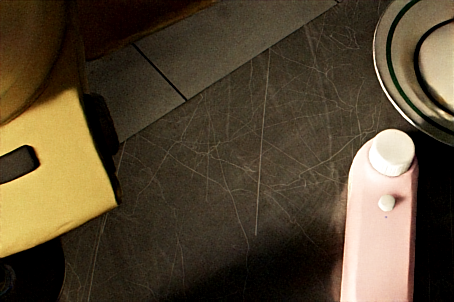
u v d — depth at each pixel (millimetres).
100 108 631
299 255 790
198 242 780
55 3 424
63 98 447
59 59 443
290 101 844
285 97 845
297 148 828
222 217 791
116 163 794
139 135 807
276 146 825
